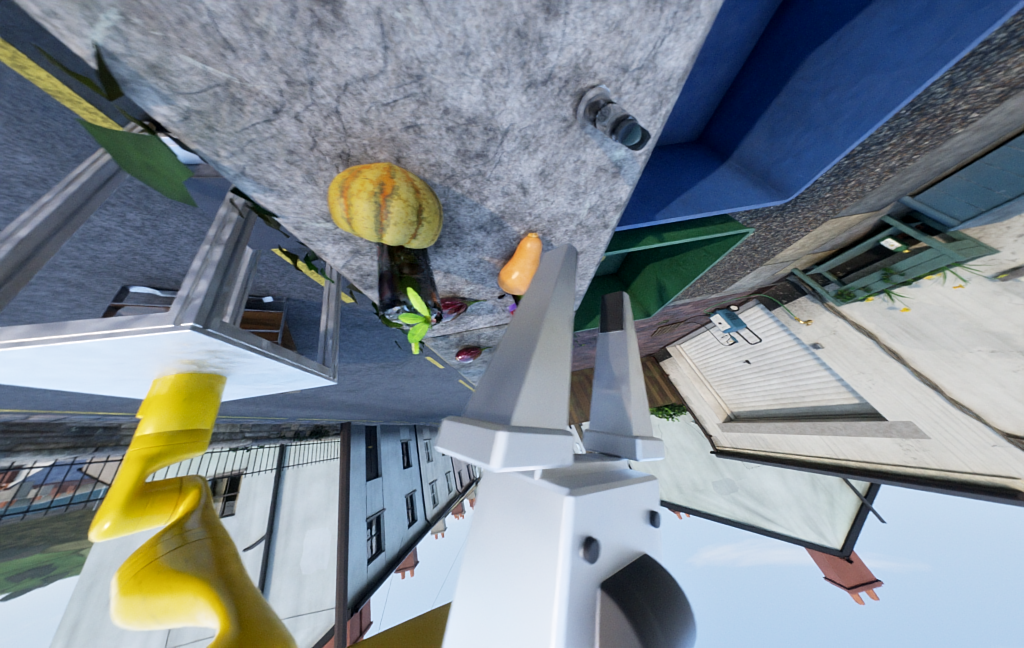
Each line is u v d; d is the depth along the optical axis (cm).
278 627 24.0
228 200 56.0
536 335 8.0
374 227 21.0
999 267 187.4
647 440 10.8
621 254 108.7
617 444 10.8
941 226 200.9
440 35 17.0
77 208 52.9
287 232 92.0
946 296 212.6
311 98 18.5
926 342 230.0
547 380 7.6
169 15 14.2
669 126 60.9
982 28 30.2
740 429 457.7
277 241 94.7
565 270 10.1
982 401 212.1
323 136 20.7
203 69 16.2
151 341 38.7
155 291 129.0
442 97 20.0
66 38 14.4
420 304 23.6
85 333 36.5
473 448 5.9
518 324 9.1
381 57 17.4
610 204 33.9
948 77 109.0
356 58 17.2
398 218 20.9
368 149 22.2
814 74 43.5
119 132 18.1
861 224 216.8
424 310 23.8
